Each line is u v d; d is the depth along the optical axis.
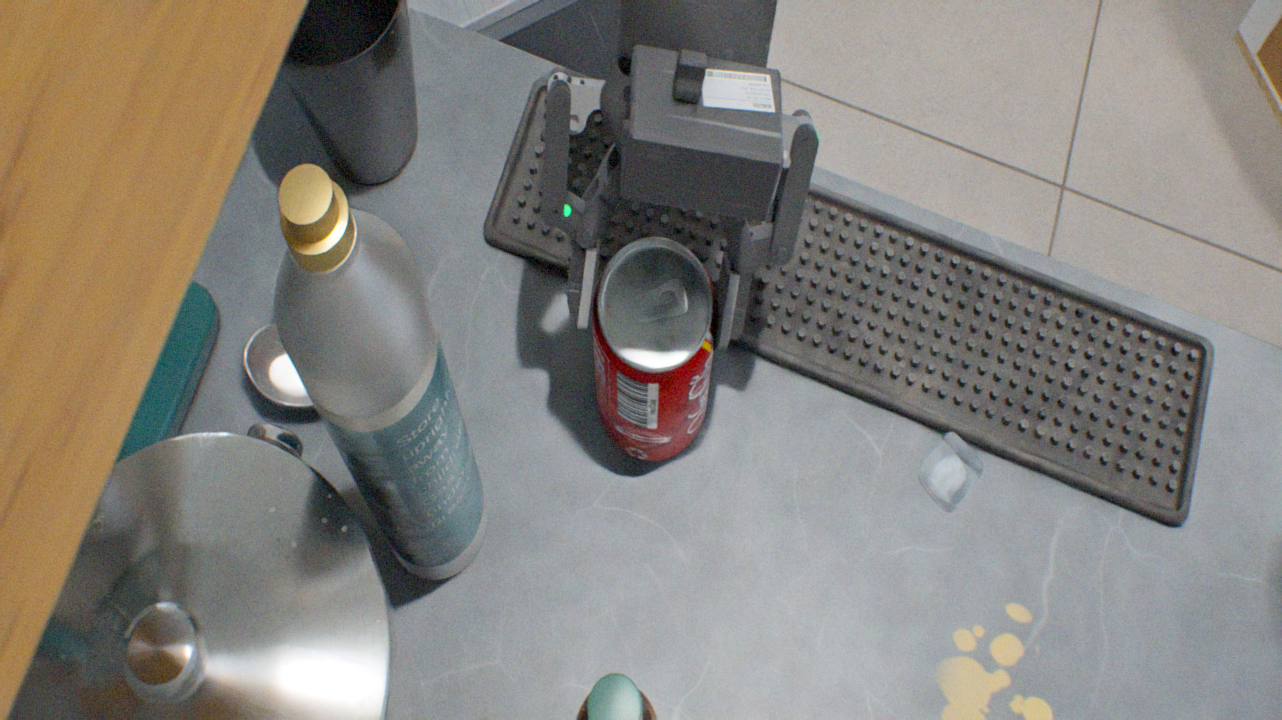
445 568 0.722
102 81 0.068
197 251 0.083
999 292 0.784
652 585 0.740
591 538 0.749
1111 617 0.733
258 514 0.570
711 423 0.769
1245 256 1.770
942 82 1.853
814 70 1.860
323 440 0.768
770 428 0.768
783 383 0.777
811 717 0.718
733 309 0.661
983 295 0.785
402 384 0.522
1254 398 0.772
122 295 0.075
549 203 0.635
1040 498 0.754
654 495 0.756
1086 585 0.739
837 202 0.804
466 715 0.719
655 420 0.702
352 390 0.505
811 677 0.724
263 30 0.084
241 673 0.544
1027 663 0.726
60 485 0.074
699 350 0.661
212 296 0.796
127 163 0.072
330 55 0.802
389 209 0.813
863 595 0.738
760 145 0.533
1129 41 1.872
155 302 0.079
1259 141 1.822
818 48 1.871
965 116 1.836
